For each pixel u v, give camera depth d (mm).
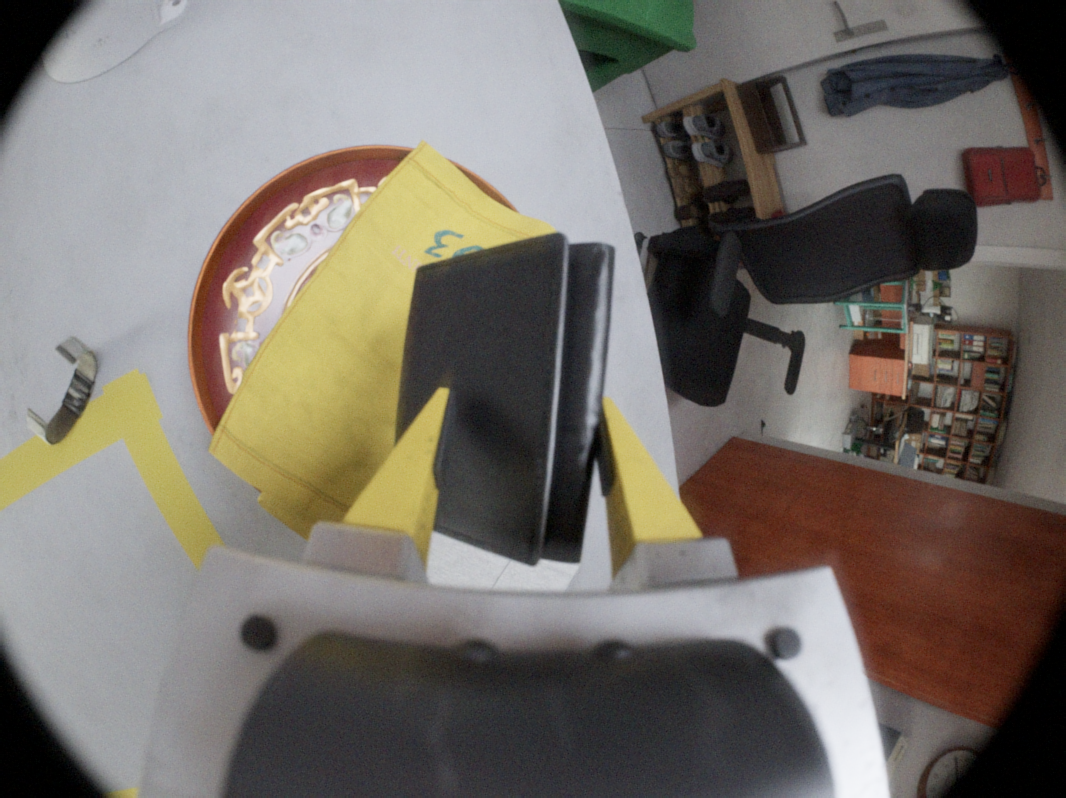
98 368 200
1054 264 506
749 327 1301
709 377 1143
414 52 296
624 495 96
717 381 1166
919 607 797
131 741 187
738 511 1653
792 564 1258
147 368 225
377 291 245
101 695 178
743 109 1223
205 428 257
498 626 52
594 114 414
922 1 440
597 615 54
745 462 1957
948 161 761
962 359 3339
